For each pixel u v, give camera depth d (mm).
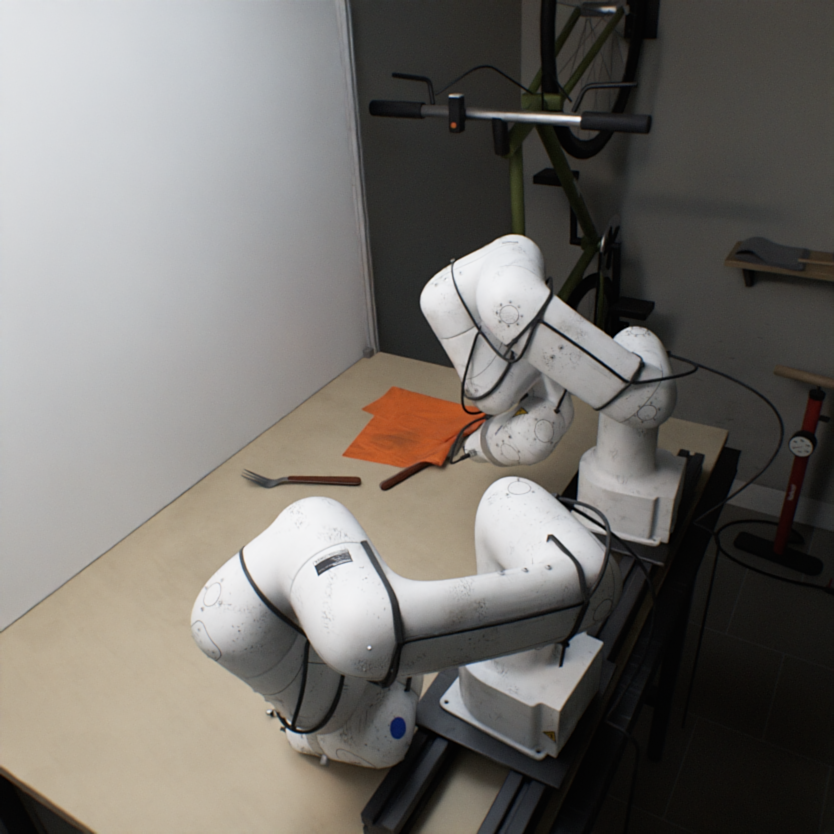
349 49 1392
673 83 2113
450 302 972
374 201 1805
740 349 2372
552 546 666
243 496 1296
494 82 2180
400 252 1954
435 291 980
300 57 1317
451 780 841
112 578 1141
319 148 1415
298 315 1474
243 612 623
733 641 2136
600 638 956
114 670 994
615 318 2472
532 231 2538
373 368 1656
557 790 779
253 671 645
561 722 785
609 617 985
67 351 1053
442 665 592
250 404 1412
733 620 2200
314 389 1573
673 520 1075
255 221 1314
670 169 2226
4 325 965
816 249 2129
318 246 1479
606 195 2357
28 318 992
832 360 2247
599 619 656
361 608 557
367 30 1637
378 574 582
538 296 861
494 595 592
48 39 928
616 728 821
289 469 1356
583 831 788
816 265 2038
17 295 971
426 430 1435
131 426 1181
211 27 1138
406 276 2006
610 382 889
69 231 1014
